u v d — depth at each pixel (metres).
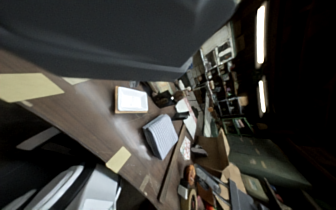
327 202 1.625
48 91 0.178
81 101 0.208
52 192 0.213
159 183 0.337
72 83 0.204
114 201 0.238
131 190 0.841
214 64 3.174
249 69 2.897
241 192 0.329
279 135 2.612
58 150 0.468
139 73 0.056
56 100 0.182
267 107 2.537
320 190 1.736
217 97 3.883
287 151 2.276
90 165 0.276
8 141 0.484
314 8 1.642
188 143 0.624
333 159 1.626
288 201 1.757
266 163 1.875
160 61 0.051
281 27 2.299
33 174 0.427
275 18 2.225
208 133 1.238
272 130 2.791
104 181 0.262
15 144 0.492
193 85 2.080
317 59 2.360
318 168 1.582
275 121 2.990
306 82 2.051
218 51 2.929
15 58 0.166
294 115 2.814
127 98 0.283
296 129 2.523
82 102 0.209
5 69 0.158
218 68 2.995
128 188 0.824
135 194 0.863
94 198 0.212
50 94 0.178
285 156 1.916
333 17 1.630
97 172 0.266
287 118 2.910
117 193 0.291
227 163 0.459
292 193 1.806
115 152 0.239
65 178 0.234
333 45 2.215
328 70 2.225
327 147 2.106
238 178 0.746
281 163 1.804
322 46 2.256
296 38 2.304
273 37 2.356
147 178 0.300
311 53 1.846
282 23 2.281
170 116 0.517
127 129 0.279
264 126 2.666
